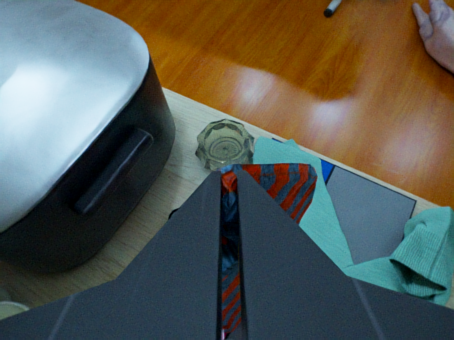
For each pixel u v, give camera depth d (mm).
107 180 274
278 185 131
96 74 277
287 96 1518
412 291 318
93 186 272
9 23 313
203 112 451
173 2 1900
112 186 276
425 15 1628
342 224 363
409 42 1622
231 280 177
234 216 84
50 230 265
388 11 1737
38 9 327
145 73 289
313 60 1609
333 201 376
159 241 64
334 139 1396
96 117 262
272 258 59
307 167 149
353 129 1411
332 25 1714
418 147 1348
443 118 1403
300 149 408
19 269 369
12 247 252
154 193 401
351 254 347
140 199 375
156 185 405
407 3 1759
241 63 1634
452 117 1402
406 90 1486
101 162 278
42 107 260
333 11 1730
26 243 256
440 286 309
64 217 270
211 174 91
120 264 364
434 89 1478
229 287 184
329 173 392
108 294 52
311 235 357
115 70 280
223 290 181
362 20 1717
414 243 315
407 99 1463
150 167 353
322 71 1572
